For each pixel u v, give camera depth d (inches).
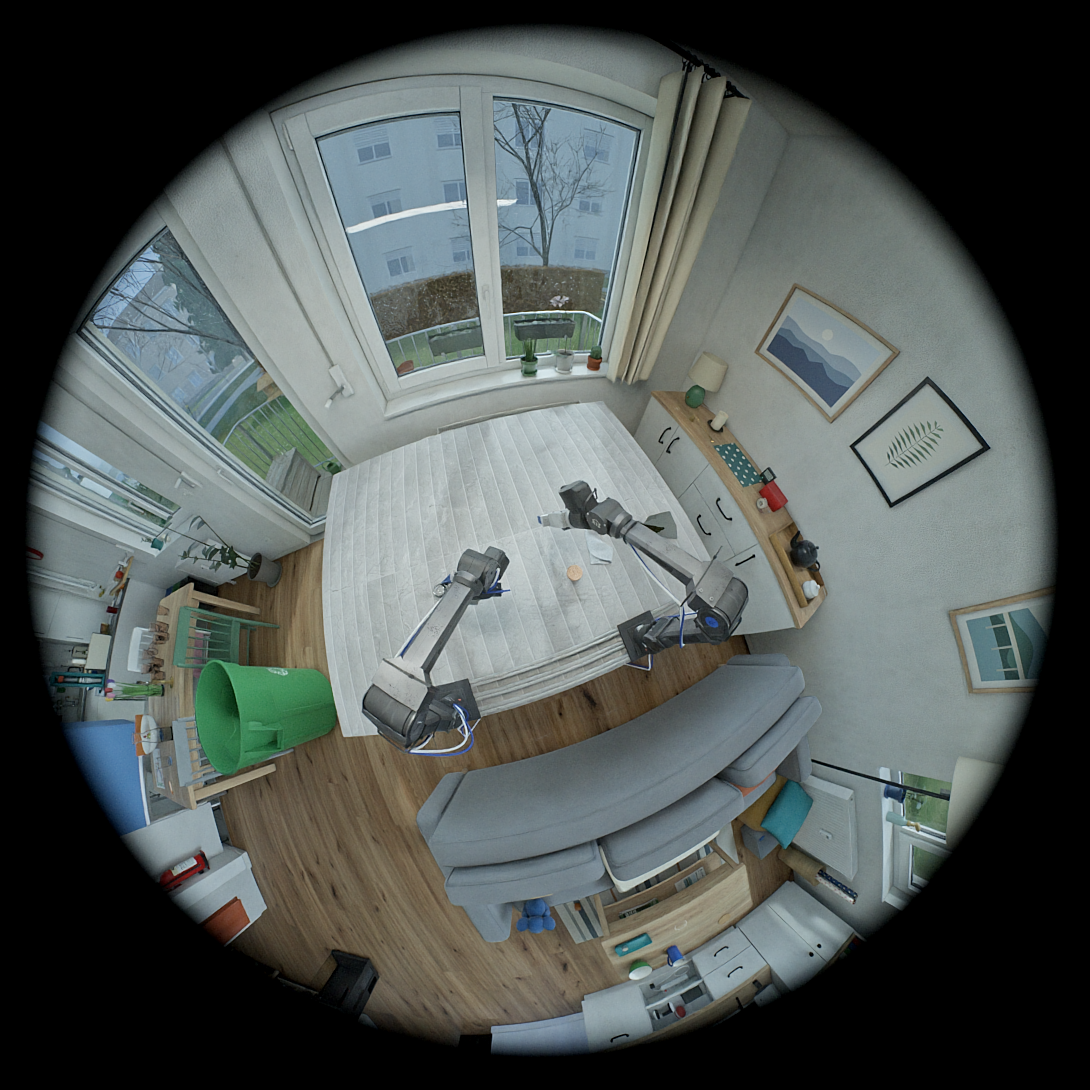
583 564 30.78
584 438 40.61
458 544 31.35
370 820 28.99
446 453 38.27
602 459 38.59
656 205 12.32
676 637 17.46
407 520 32.64
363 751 38.61
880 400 11.90
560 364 43.64
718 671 43.77
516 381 43.40
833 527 26.62
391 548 30.69
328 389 28.83
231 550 37.11
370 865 20.98
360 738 40.12
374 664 23.98
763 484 39.05
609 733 38.90
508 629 27.08
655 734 31.78
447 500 34.22
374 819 29.43
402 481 35.65
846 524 23.72
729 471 39.49
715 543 46.05
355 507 33.41
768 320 23.71
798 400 26.51
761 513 35.62
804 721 18.34
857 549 21.95
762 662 34.92
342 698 21.39
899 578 13.89
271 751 18.13
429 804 23.28
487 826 18.20
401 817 31.37
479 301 29.54
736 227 14.17
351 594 27.50
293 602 53.46
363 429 40.04
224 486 28.79
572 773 28.72
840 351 14.48
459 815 20.79
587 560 31.03
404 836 28.51
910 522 11.65
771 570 32.38
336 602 26.80
